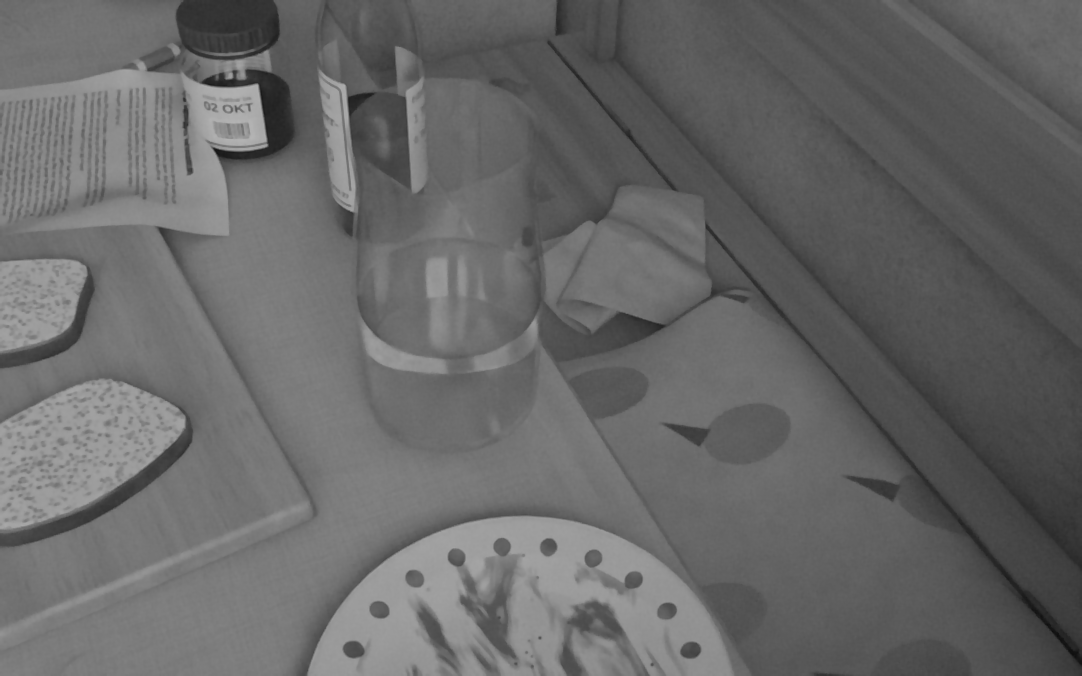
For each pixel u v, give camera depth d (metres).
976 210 0.924
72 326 0.683
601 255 1.189
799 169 1.246
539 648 0.574
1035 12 0.896
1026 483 1.051
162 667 0.562
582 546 0.608
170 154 0.855
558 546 0.607
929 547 0.903
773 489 0.951
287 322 0.738
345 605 0.572
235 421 0.655
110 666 0.560
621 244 1.202
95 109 0.890
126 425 0.630
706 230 1.292
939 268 1.081
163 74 0.925
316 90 0.929
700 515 0.938
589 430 0.688
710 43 1.342
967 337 1.071
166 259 0.749
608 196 1.325
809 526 0.925
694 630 0.576
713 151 1.403
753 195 1.347
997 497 1.043
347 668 0.550
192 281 0.759
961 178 0.930
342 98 0.715
